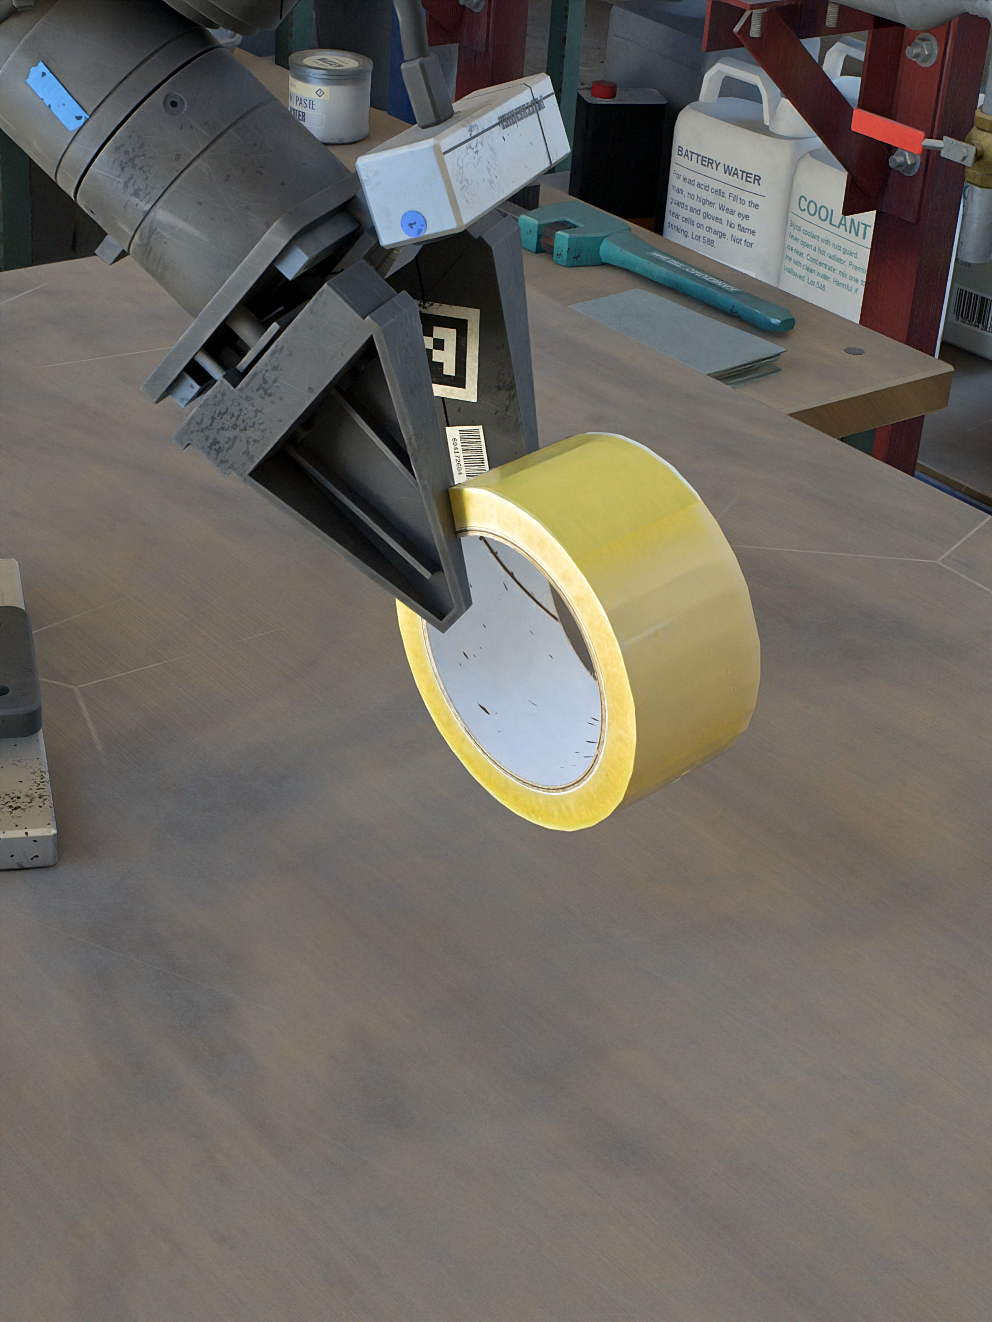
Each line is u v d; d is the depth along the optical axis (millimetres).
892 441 2261
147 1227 596
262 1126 633
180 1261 586
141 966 691
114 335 1128
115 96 652
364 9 3494
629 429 1071
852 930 734
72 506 960
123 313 1154
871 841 780
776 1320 583
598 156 3033
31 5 647
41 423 1031
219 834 756
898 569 963
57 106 655
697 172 2828
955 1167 638
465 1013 683
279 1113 638
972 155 1824
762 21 1980
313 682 847
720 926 730
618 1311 582
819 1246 607
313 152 667
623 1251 601
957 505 1023
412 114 3122
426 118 631
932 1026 693
